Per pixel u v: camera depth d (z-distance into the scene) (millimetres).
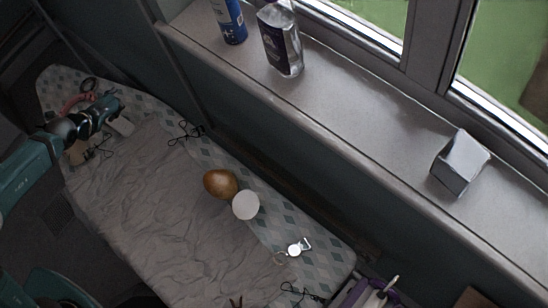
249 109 1156
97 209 1085
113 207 1081
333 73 932
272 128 1144
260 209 1024
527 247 715
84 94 1222
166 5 1024
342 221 1397
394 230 1083
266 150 1371
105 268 1960
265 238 993
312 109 904
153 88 1953
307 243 970
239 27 954
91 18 1729
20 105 2481
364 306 789
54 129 858
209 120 1592
